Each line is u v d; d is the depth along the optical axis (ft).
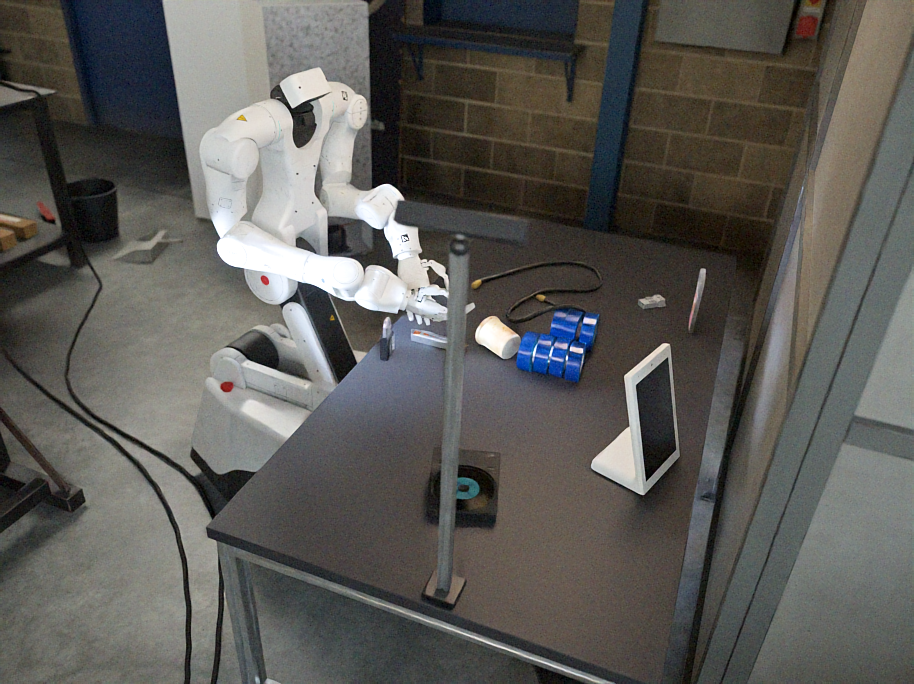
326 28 11.039
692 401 5.940
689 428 5.646
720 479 7.801
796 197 8.075
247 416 7.337
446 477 3.823
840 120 5.379
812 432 3.560
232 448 7.542
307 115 6.416
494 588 4.318
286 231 6.605
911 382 3.327
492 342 6.276
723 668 4.513
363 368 6.146
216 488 7.950
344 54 11.340
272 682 5.538
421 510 4.817
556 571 4.441
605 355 6.458
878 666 4.138
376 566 4.419
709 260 8.152
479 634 4.157
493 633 4.108
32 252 11.584
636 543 4.652
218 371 7.748
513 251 8.149
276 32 10.757
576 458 5.305
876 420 3.470
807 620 4.175
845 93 5.533
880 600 3.929
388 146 15.360
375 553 4.502
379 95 14.991
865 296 3.169
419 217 3.104
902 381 3.341
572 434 5.530
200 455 8.093
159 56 17.199
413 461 5.210
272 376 7.538
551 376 6.156
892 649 4.048
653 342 6.670
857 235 3.067
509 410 5.746
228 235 6.256
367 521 4.718
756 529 3.944
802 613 4.166
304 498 4.866
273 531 4.617
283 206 6.597
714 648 4.464
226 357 7.634
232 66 12.322
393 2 14.138
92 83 18.343
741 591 4.180
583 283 7.578
